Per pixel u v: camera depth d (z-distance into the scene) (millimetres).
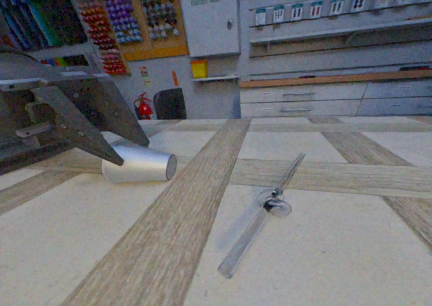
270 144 324
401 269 110
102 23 1290
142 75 1551
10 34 1552
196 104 1603
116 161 189
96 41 1380
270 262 119
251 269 116
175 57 1405
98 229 157
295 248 128
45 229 162
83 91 173
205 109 1613
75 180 245
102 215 174
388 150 268
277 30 1152
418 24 946
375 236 132
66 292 110
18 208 194
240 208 170
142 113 1659
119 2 1222
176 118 1031
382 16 1011
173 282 111
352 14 1033
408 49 1068
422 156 243
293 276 110
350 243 128
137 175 202
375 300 96
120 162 184
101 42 1374
